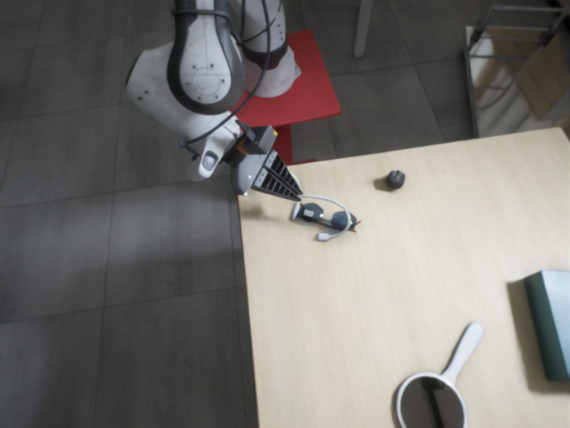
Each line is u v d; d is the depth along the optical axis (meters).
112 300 1.607
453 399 0.601
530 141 0.830
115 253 1.704
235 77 0.452
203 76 0.437
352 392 0.620
